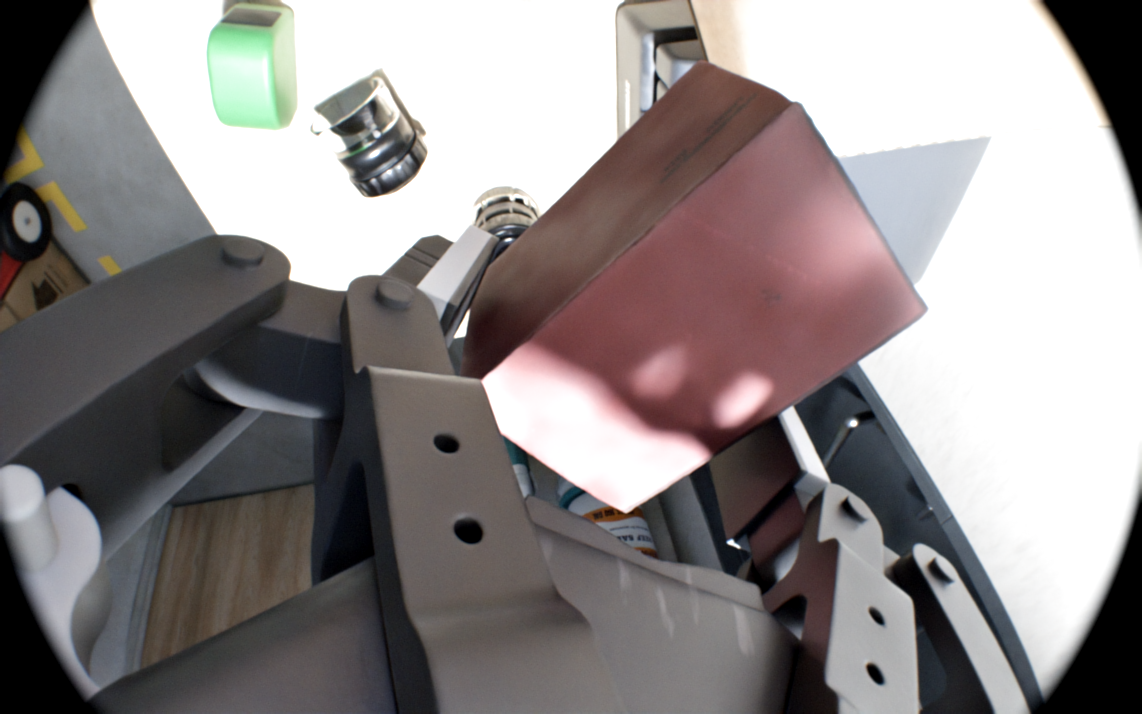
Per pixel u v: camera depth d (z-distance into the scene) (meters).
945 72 0.166
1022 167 0.337
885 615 0.055
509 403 0.096
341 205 0.409
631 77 0.327
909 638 0.054
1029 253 0.348
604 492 0.111
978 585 0.452
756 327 0.088
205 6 0.283
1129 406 0.277
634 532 1.676
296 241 0.425
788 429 0.098
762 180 0.074
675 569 0.057
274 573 2.103
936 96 0.166
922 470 0.521
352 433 0.052
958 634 0.067
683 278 0.082
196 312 0.050
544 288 0.096
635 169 0.097
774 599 0.069
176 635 1.940
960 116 0.166
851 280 0.084
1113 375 0.290
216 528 2.251
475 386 0.054
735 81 0.086
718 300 0.085
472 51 0.341
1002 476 0.409
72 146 1.068
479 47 0.340
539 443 0.102
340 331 0.066
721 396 0.097
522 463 1.807
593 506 1.739
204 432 0.062
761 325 0.088
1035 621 0.376
